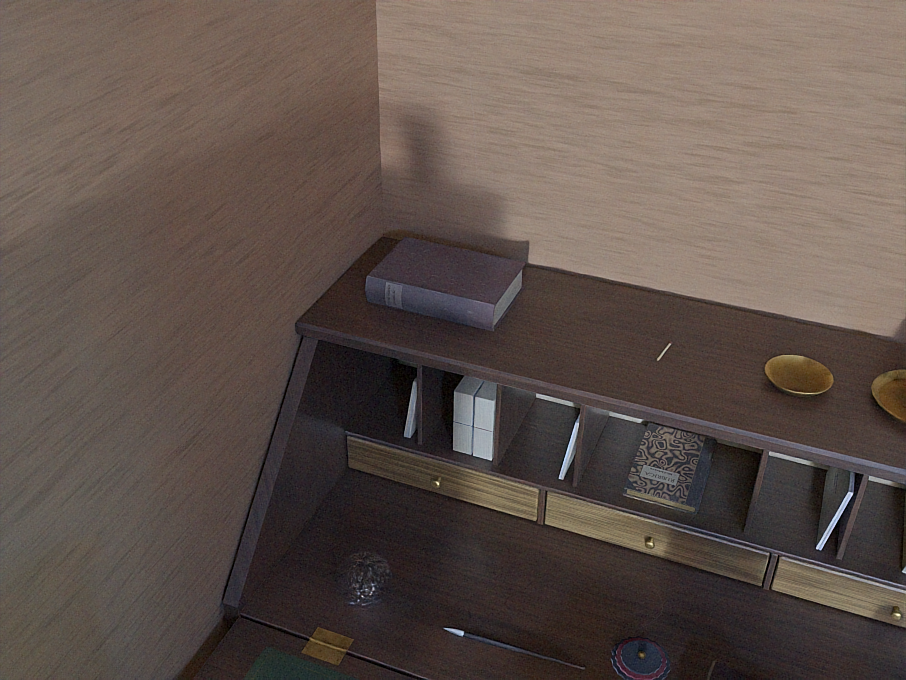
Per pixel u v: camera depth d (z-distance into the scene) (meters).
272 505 1.280
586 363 1.219
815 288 1.283
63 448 0.917
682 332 1.278
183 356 1.069
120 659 1.086
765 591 1.300
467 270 1.323
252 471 1.277
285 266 1.237
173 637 1.183
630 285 1.384
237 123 1.066
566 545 1.364
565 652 1.216
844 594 1.257
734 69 1.178
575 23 1.221
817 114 1.169
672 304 1.334
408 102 1.366
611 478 1.371
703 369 1.211
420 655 1.209
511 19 1.249
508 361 1.220
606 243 1.364
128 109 0.896
